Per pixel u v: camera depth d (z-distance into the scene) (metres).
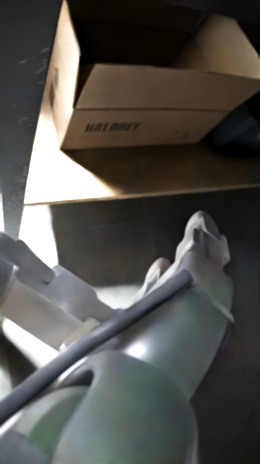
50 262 0.872
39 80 0.221
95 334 0.105
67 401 0.076
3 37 0.175
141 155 0.702
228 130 0.703
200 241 0.181
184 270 0.120
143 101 0.525
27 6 0.156
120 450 0.062
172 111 0.582
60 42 0.545
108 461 0.059
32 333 0.126
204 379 0.832
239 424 0.799
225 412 0.804
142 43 0.724
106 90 0.470
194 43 0.703
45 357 0.763
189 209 1.059
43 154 0.642
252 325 0.943
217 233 0.201
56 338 0.123
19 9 0.157
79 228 0.934
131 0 0.593
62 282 0.130
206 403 0.803
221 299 0.126
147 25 0.666
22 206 0.509
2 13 0.157
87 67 0.765
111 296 0.875
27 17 0.164
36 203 0.603
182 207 1.055
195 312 0.116
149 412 0.074
